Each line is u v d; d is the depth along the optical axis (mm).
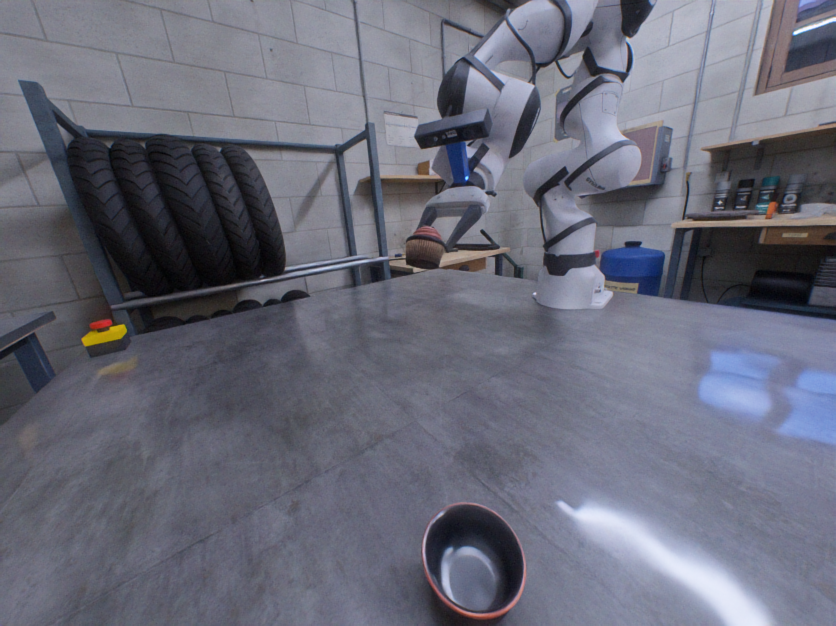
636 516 239
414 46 1954
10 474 347
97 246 947
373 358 562
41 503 303
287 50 1528
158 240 923
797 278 1496
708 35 1757
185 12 1273
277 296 1737
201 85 1352
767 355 449
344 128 1782
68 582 228
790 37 1583
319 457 332
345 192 1821
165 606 208
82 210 912
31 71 1062
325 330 737
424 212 509
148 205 886
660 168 1999
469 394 423
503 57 553
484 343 582
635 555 213
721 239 1939
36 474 344
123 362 652
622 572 204
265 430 386
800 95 1565
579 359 489
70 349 1261
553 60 554
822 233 1307
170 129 1318
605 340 547
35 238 1144
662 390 392
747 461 278
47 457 371
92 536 264
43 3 1048
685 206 2012
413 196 2182
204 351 673
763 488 251
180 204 927
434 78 2094
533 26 510
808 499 239
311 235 1788
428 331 669
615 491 262
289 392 471
